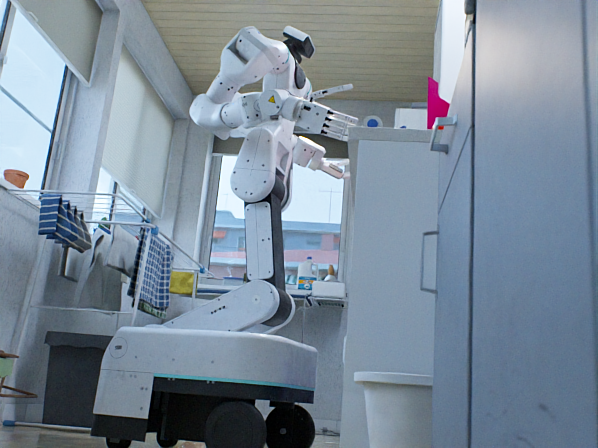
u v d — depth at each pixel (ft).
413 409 3.864
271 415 7.416
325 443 10.756
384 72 15.757
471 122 2.690
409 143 5.450
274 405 6.616
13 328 9.445
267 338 6.207
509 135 1.856
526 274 1.559
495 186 2.036
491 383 1.929
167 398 7.544
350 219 16.386
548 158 1.412
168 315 16.122
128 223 9.719
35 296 10.013
